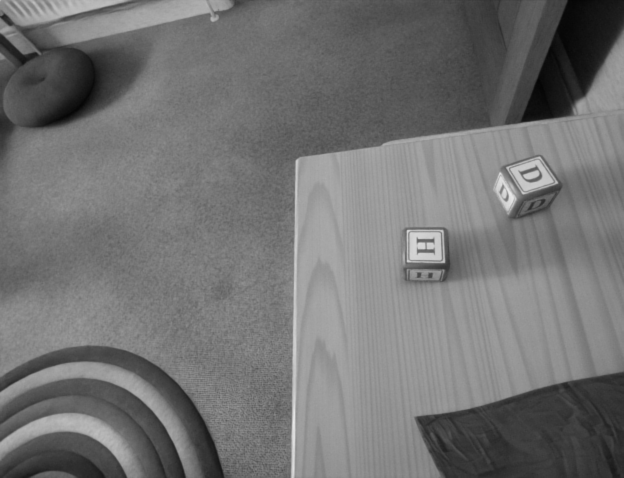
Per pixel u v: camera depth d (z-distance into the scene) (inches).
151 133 51.65
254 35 55.70
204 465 32.33
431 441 12.25
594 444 11.34
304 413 13.52
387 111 44.34
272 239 40.49
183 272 41.20
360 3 53.53
